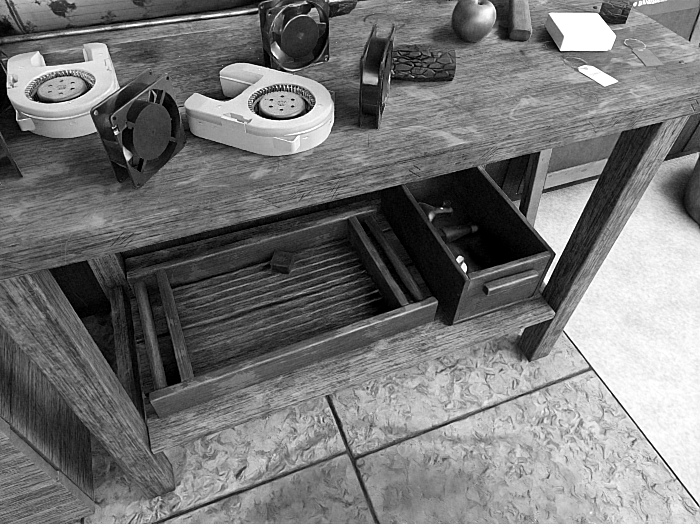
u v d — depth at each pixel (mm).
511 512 1111
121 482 1133
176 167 593
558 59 782
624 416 1262
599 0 929
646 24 873
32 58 668
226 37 802
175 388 960
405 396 1283
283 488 1132
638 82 743
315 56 745
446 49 708
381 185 637
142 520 1084
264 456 1178
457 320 1150
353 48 789
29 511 956
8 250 511
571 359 1364
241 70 660
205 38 799
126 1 768
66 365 708
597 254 1051
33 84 634
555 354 1373
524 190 1547
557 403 1280
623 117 715
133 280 1140
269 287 1216
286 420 1235
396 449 1195
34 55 675
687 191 1752
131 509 1097
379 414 1250
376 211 1395
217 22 836
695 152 1996
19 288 587
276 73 657
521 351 1377
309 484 1139
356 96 700
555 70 760
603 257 1071
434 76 712
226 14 740
